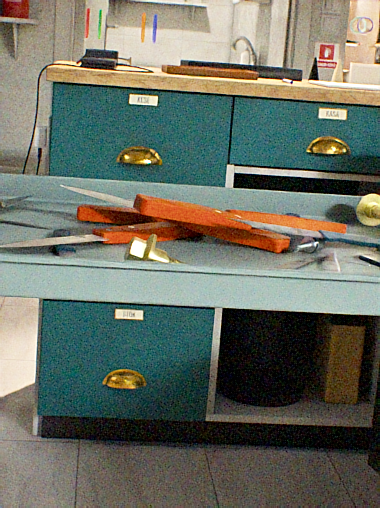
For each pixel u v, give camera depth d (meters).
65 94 2.222
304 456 2.469
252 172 2.317
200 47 6.938
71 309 2.324
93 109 2.235
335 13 4.254
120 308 2.334
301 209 1.071
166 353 2.368
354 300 0.694
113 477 2.265
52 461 2.323
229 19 6.917
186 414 2.404
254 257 0.845
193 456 2.416
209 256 0.835
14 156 4.256
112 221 0.936
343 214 1.077
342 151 2.285
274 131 2.284
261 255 0.856
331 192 2.837
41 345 2.335
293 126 2.285
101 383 2.368
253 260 0.833
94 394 2.372
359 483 2.338
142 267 0.671
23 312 3.535
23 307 3.599
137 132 2.255
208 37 6.929
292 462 2.427
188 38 6.917
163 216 0.811
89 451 2.396
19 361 3.007
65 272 0.671
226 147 2.281
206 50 6.946
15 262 0.666
